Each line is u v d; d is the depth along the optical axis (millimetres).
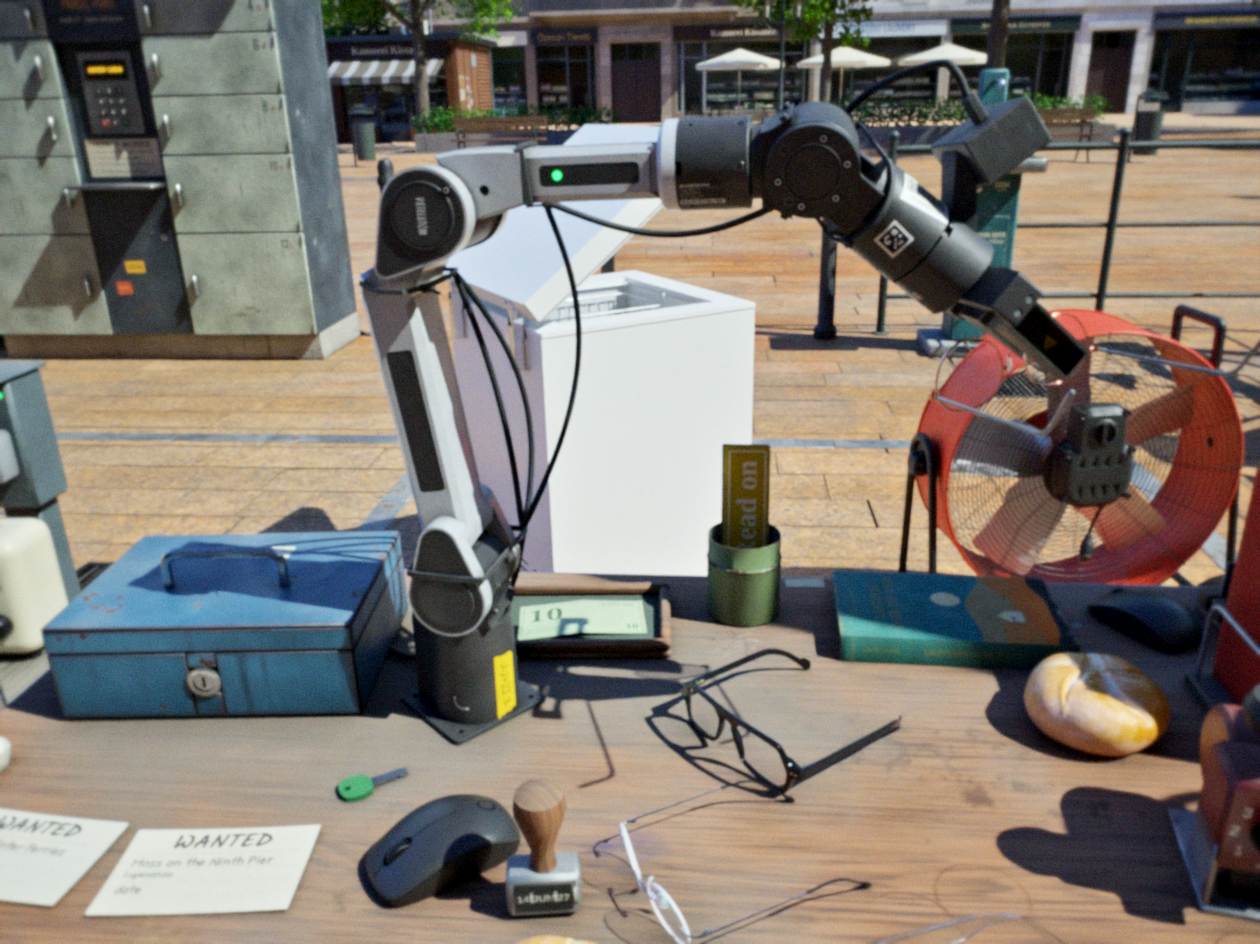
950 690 835
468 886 638
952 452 2088
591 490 2119
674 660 888
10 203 4763
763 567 920
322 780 741
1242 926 595
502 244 2188
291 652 794
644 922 607
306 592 836
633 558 2232
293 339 4939
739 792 719
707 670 872
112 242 4793
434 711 814
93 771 756
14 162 4689
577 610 955
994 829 678
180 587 849
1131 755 750
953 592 947
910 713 806
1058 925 599
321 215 4909
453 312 2292
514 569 813
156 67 4447
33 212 4768
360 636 815
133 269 4832
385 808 710
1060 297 5103
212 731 802
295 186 4619
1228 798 579
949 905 615
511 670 802
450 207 635
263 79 4456
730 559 918
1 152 4677
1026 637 867
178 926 612
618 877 643
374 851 649
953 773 734
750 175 655
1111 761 743
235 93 4488
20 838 686
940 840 669
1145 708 740
